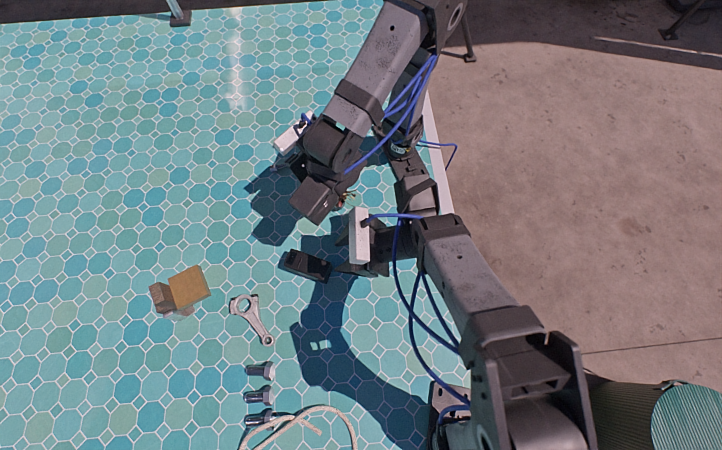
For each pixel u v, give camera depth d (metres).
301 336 0.678
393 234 0.554
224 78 0.934
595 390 1.266
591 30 2.000
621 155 1.677
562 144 1.705
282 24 1.010
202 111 0.892
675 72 1.872
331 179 0.523
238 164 0.830
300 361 0.661
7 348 0.676
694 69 1.879
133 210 0.787
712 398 0.979
